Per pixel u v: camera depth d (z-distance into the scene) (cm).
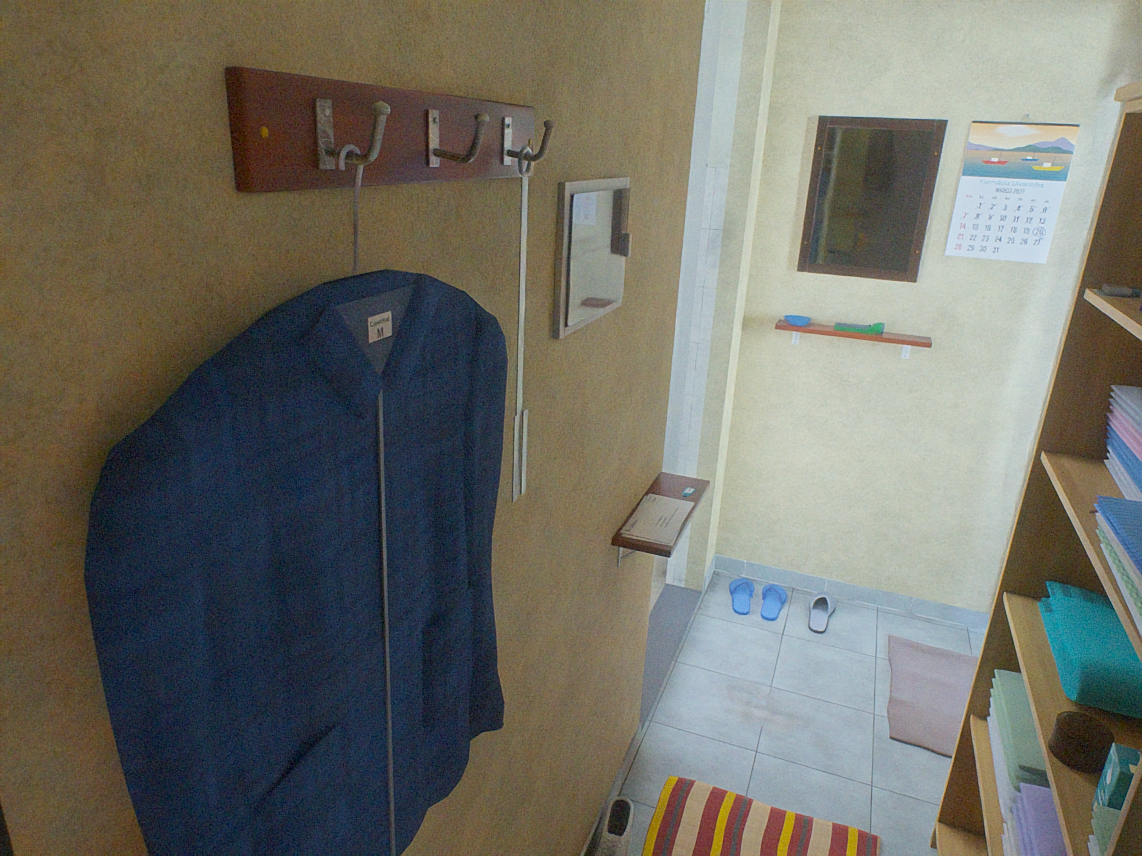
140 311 49.1
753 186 267.5
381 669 73.9
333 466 61.3
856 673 269.0
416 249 77.4
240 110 52.3
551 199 106.8
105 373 47.5
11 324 41.7
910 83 252.9
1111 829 103.7
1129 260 149.0
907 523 296.2
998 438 275.7
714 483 297.8
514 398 106.1
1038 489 167.0
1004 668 181.3
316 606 62.0
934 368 276.3
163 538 46.3
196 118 50.6
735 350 290.7
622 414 158.5
